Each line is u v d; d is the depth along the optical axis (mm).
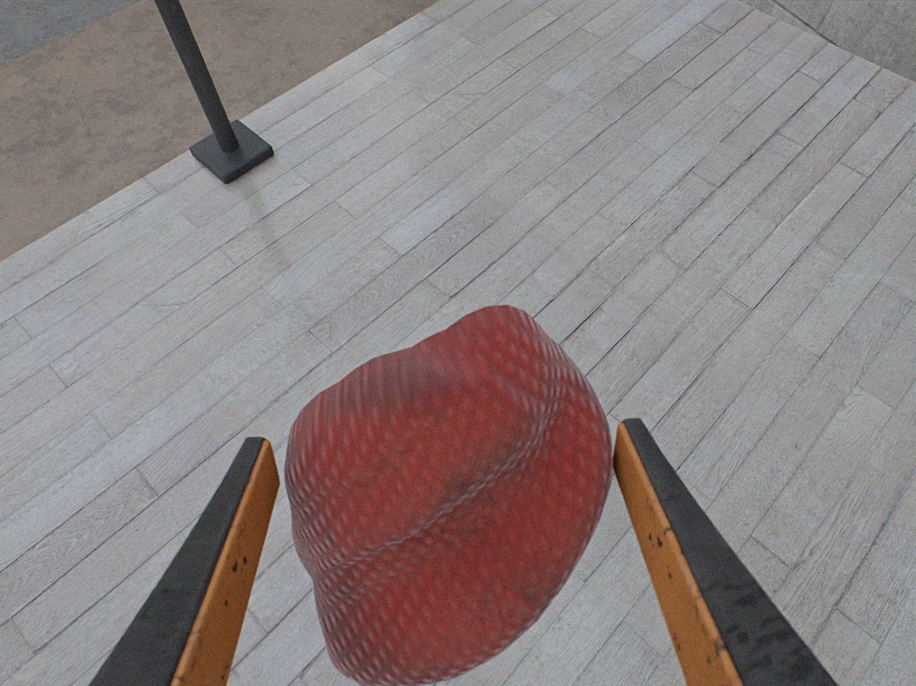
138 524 444
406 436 102
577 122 659
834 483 462
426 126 655
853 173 624
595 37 734
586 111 668
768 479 463
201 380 502
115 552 434
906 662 403
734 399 497
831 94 684
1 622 412
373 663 106
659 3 769
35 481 460
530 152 636
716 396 498
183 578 86
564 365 123
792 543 440
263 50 1871
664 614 95
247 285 550
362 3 1996
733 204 602
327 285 551
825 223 590
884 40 1153
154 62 1839
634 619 414
